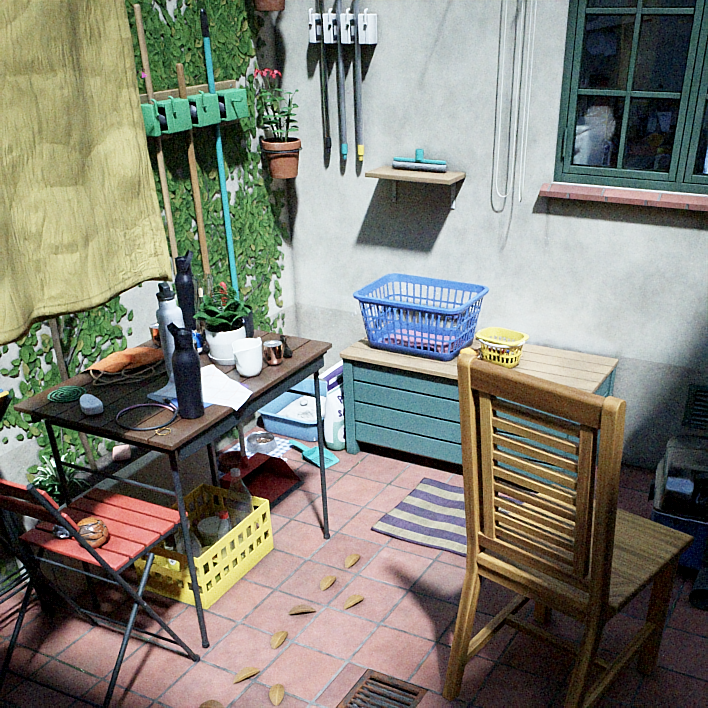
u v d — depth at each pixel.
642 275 3.121
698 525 2.701
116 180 1.740
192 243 3.203
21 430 2.740
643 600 2.768
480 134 3.139
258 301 3.654
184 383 2.194
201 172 3.148
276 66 3.370
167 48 2.852
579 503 1.852
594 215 3.094
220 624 2.697
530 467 1.899
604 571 1.909
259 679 2.483
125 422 2.252
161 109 2.846
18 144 1.530
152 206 1.832
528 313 3.405
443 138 3.211
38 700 2.424
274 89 3.320
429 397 3.313
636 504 3.265
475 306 3.292
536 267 3.294
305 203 3.630
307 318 3.928
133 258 1.832
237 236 3.421
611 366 3.237
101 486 2.828
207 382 2.437
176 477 2.266
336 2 3.107
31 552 2.654
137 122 1.741
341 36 3.138
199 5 2.928
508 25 2.911
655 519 2.763
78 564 2.788
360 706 2.521
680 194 2.924
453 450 3.387
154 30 2.785
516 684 2.450
